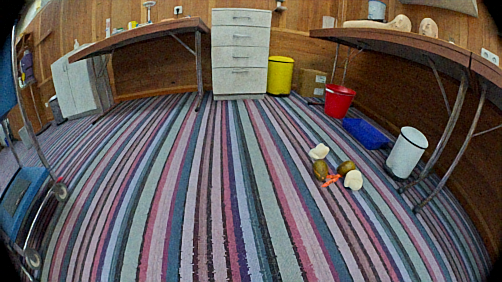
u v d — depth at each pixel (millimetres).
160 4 1088
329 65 1852
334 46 1699
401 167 606
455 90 440
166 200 537
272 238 450
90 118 1183
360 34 637
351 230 455
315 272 347
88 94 1082
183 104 1394
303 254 400
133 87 1552
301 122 1158
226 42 1142
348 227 466
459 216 324
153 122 1077
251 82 1386
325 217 511
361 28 611
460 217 315
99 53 942
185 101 1466
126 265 294
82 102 1096
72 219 331
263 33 1144
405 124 989
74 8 563
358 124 1181
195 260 369
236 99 1525
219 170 701
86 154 693
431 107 697
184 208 520
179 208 517
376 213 501
